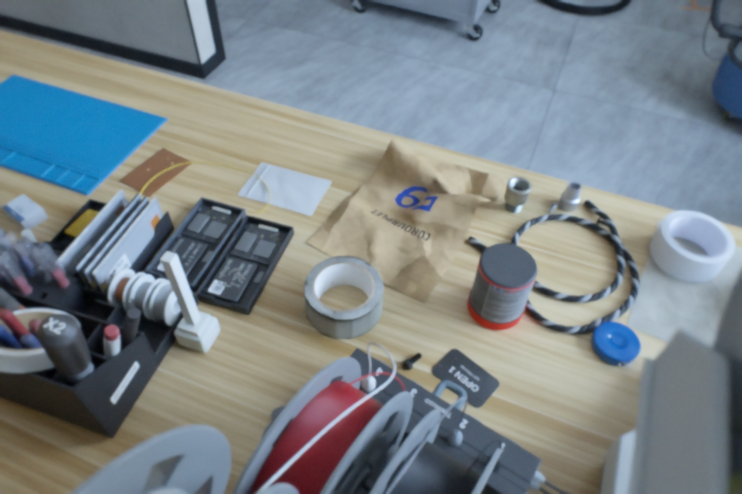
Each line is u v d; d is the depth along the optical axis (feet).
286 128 3.389
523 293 2.304
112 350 2.005
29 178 3.075
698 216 2.742
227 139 3.314
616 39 8.921
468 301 2.537
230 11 9.316
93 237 2.562
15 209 2.822
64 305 2.347
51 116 3.423
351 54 8.508
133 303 2.385
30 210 2.819
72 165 3.134
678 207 6.491
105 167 3.131
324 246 2.782
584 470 2.095
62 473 2.059
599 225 2.909
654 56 8.611
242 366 2.355
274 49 8.569
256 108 3.514
